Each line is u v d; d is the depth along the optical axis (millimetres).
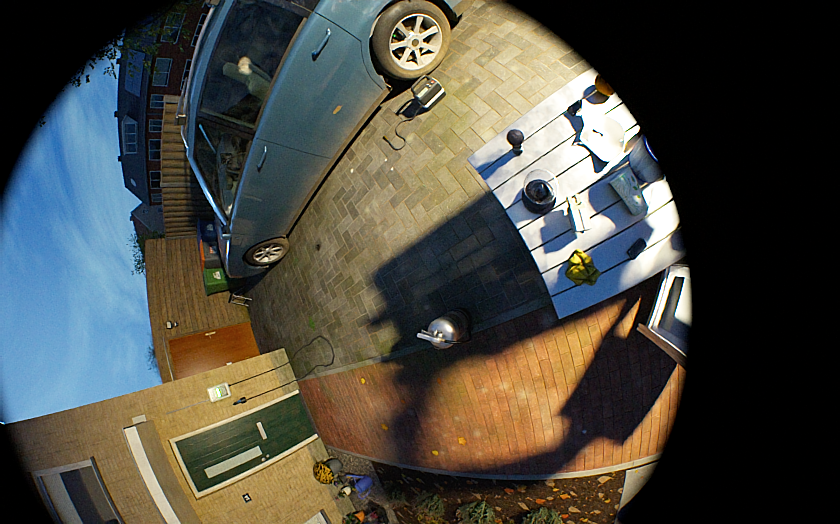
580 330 710
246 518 2134
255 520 2183
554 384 843
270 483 2587
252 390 3070
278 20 899
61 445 1048
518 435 1025
